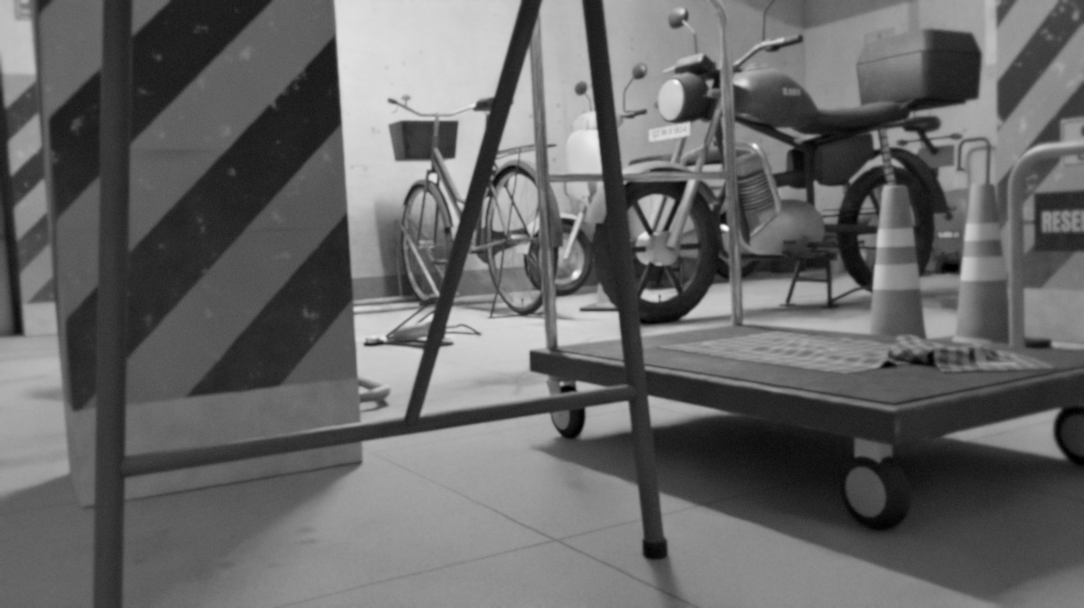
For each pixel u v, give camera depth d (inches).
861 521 48.09
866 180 169.79
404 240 218.40
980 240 105.72
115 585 33.87
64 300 57.59
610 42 248.37
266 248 63.12
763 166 146.67
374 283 220.68
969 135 235.36
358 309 190.84
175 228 60.35
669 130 149.42
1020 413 49.36
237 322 62.44
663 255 146.92
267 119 62.77
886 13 253.99
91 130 57.80
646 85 254.36
